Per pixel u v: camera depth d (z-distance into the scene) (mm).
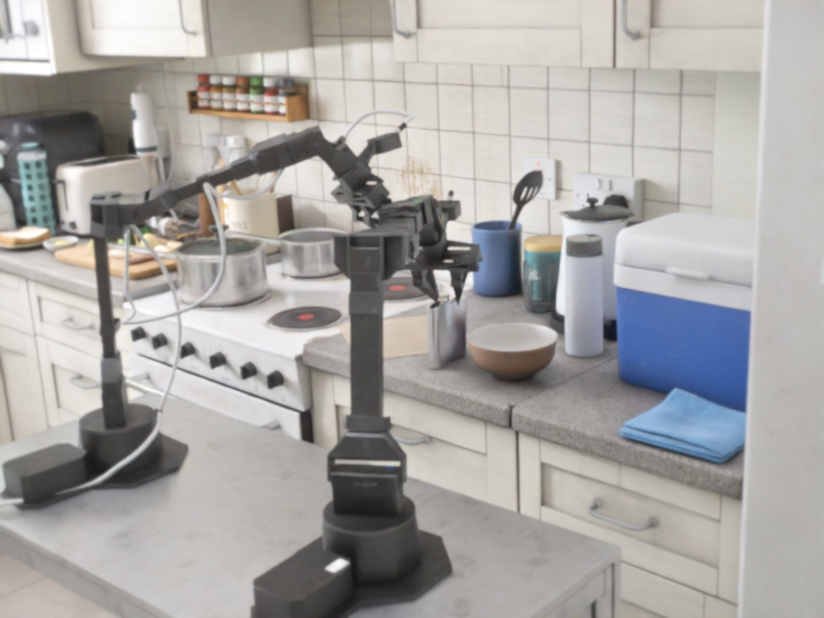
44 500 1706
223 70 3010
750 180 2007
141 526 1629
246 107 2901
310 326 2211
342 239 1450
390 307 2339
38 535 1616
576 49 1817
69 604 2949
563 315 2063
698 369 1694
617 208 2041
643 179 2162
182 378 2358
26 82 3369
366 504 1449
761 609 1446
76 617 2886
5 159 3176
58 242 2876
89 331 2676
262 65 2891
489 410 1756
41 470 1704
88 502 1713
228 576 1481
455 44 1995
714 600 1561
